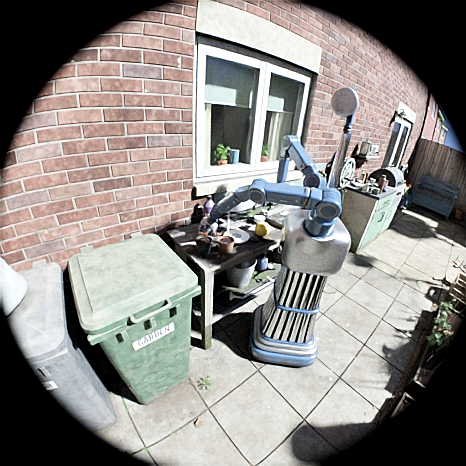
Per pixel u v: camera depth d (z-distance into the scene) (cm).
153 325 86.8
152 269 94.9
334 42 174.1
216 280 191.7
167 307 81.9
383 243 341.1
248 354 163.5
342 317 201.3
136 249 107.1
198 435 112.7
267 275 203.2
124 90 100.4
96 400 89.6
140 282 87.2
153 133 120.3
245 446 108.9
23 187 89.7
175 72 111.5
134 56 95.1
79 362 79.7
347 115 87.7
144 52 96.9
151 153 124.7
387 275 264.7
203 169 158.4
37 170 91.0
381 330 188.3
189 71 115.8
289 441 111.8
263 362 158.4
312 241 105.1
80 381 77.3
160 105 115.3
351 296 227.7
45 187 96.7
